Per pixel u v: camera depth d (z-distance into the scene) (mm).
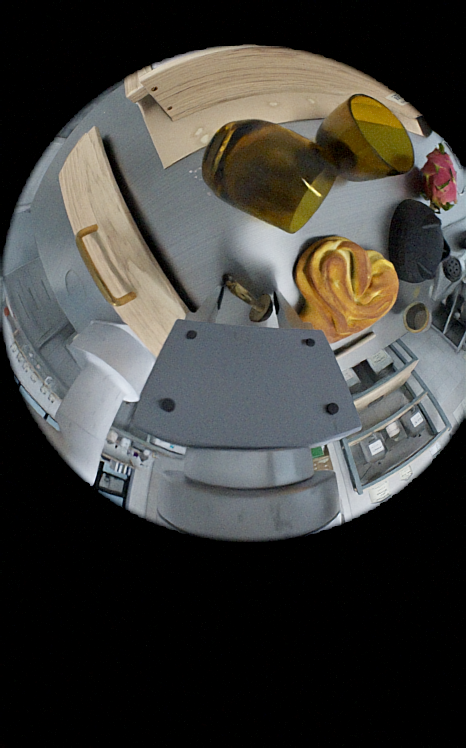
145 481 671
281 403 57
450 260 145
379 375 1067
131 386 161
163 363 67
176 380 61
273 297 181
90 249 130
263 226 157
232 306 196
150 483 687
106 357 148
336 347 238
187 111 83
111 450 672
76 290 174
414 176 110
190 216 149
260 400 58
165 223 150
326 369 74
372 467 464
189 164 124
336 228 158
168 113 74
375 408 951
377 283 137
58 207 106
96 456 53
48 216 105
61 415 51
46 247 129
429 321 172
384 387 834
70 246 141
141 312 170
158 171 123
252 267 176
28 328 309
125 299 140
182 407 50
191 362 71
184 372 65
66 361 788
